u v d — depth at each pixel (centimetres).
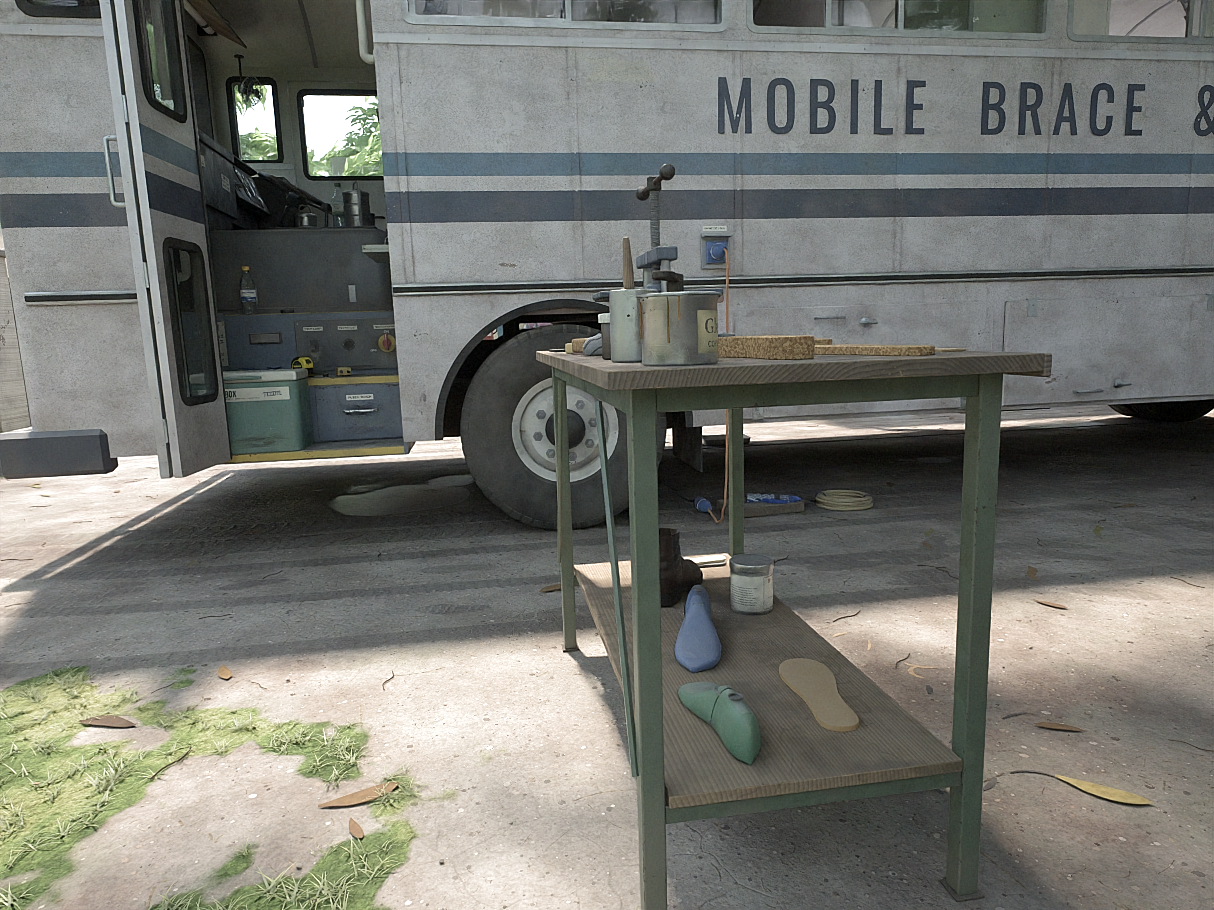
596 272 309.5
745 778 105.7
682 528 327.3
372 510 381.7
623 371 88.3
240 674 197.5
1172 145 340.2
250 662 204.7
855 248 324.7
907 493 379.5
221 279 364.8
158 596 261.4
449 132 292.8
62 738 168.1
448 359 305.6
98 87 272.5
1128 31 548.3
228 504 407.6
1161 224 345.2
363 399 330.2
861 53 312.4
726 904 113.1
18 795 147.1
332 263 371.7
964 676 107.7
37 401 285.0
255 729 169.2
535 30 292.1
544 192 301.6
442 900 115.9
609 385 88.3
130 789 147.8
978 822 110.9
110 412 289.3
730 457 205.3
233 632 226.4
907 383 99.2
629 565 203.4
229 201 414.1
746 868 120.5
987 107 324.0
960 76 320.5
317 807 140.1
